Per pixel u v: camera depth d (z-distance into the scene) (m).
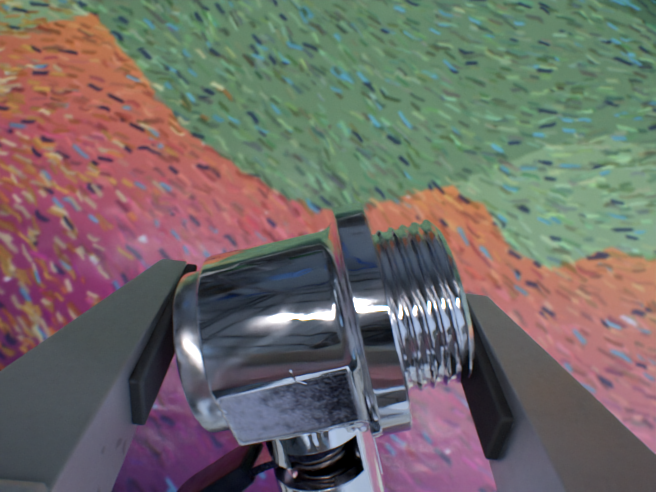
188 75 0.240
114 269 0.217
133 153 0.230
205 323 0.073
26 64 0.239
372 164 0.232
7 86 0.236
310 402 0.076
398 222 0.226
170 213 0.224
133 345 0.071
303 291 0.073
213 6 0.249
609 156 0.237
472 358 0.076
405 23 0.251
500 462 0.074
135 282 0.087
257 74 0.241
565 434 0.065
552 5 0.256
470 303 0.095
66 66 0.239
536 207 0.230
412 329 0.073
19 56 0.240
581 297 0.221
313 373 0.072
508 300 0.219
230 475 0.091
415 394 0.209
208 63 0.242
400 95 0.241
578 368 0.214
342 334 0.071
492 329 0.087
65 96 0.235
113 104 0.235
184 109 0.236
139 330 0.074
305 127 0.236
